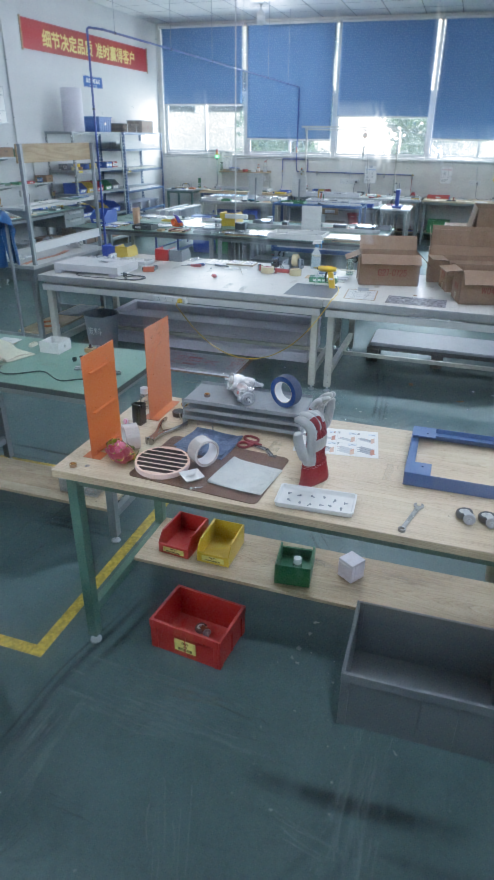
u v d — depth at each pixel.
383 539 1.717
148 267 5.142
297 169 11.977
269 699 2.136
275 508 1.811
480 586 2.407
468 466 2.057
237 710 2.093
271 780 1.865
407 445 2.191
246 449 2.147
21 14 8.306
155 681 2.200
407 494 1.891
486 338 6.026
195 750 1.954
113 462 2.050
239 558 2.549
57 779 1.857
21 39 8.359
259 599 2.598
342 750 1.960
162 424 2.305
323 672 2.247
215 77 11.681
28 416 4.235
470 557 1.655
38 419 4.193
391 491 1.906
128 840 1.698
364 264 4.756
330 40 10.829
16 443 3.866
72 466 2.008
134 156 11.700
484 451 2.157
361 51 10.753
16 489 3.016
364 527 1.729
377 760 1.930
